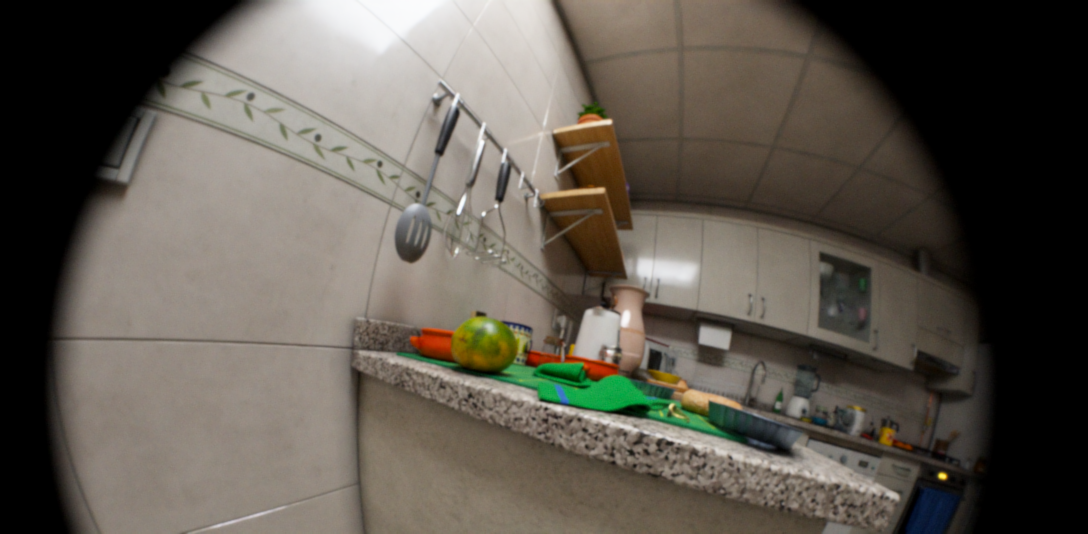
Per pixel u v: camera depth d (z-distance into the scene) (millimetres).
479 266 540
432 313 460
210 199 109
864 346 739
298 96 126
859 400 921
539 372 354
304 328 260
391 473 320
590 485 182
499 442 222
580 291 1215
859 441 641
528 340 579
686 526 145
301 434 280
